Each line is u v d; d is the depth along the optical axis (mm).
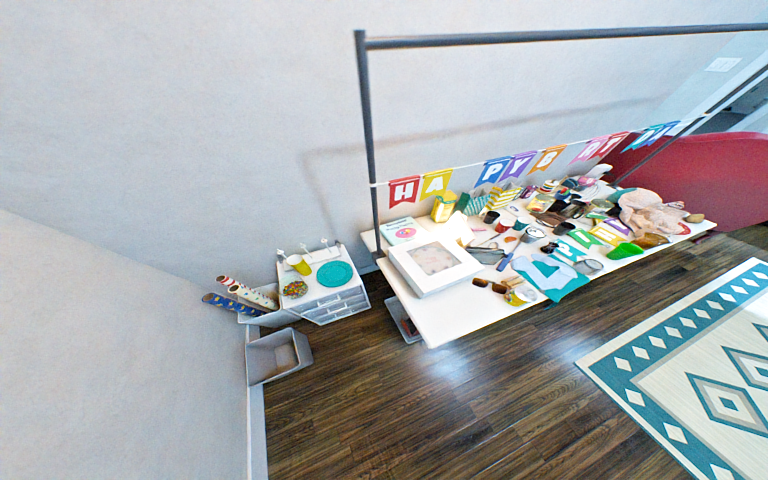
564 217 1211
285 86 527
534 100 847
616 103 1049
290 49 474
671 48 872
